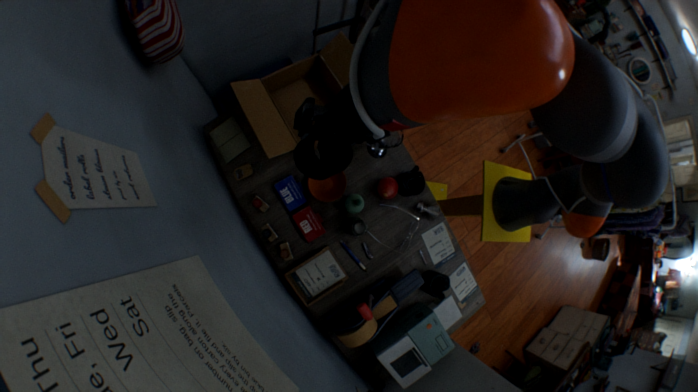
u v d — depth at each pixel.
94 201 0.135
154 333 0.144
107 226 0.147
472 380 0.584
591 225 0.449
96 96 0.161
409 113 0.189
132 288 0.148
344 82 0.661
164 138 0.379
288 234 0.726
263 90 0.610
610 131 0.135
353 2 1.144
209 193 0.525
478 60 0.103
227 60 1.059
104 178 0.161
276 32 1.088
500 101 0.128
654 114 1.667
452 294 0.845
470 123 1.945
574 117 0.160
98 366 0.063
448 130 1.882
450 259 0.848
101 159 0.161
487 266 1.912
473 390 0.544
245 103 0.556
